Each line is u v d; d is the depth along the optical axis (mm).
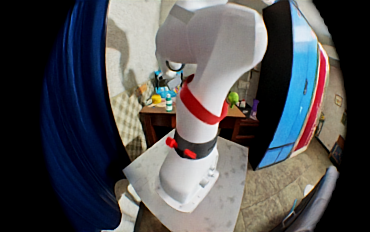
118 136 315
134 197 540
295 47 377
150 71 905
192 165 198
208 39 109
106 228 123
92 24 95
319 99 549
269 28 609
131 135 612
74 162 90
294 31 307
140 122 761
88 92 179
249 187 850
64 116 82
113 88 399
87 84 167
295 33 312
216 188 236
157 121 750
